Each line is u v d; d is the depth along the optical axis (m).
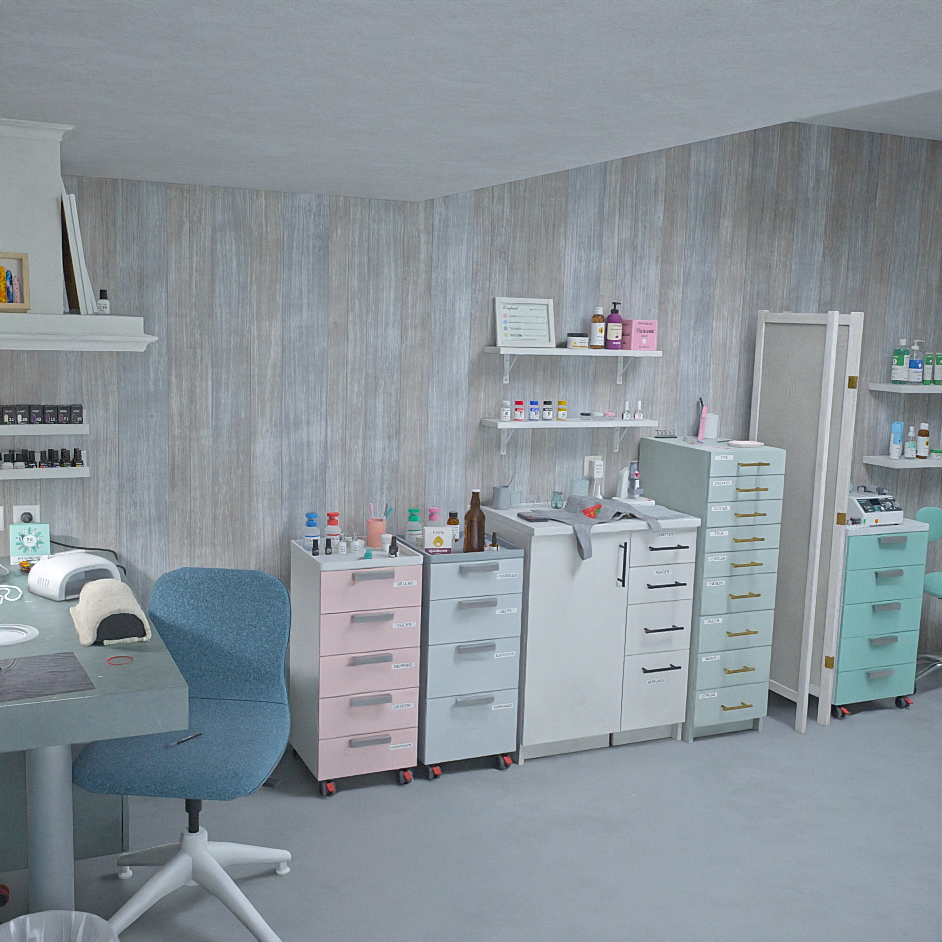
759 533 4.268
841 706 4.631
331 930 2.920
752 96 1.966
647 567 4.121
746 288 4.678
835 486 4.421
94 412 3.658
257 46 1.713
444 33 1.596
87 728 2.354
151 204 3.637
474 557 3.813
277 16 1.533
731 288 4.646
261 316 3.842
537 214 4.224
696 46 1.624
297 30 1.607
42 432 3.496
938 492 5.320
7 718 2.283
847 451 4.364
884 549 4.580
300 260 3.870
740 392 4.744
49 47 1.765
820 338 4.277
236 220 3.759
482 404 4.244
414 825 3.534
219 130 2.539
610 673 4.121
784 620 4.516
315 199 3.861
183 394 3.769
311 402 3.961
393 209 3.983
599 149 2.637
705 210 4.537
